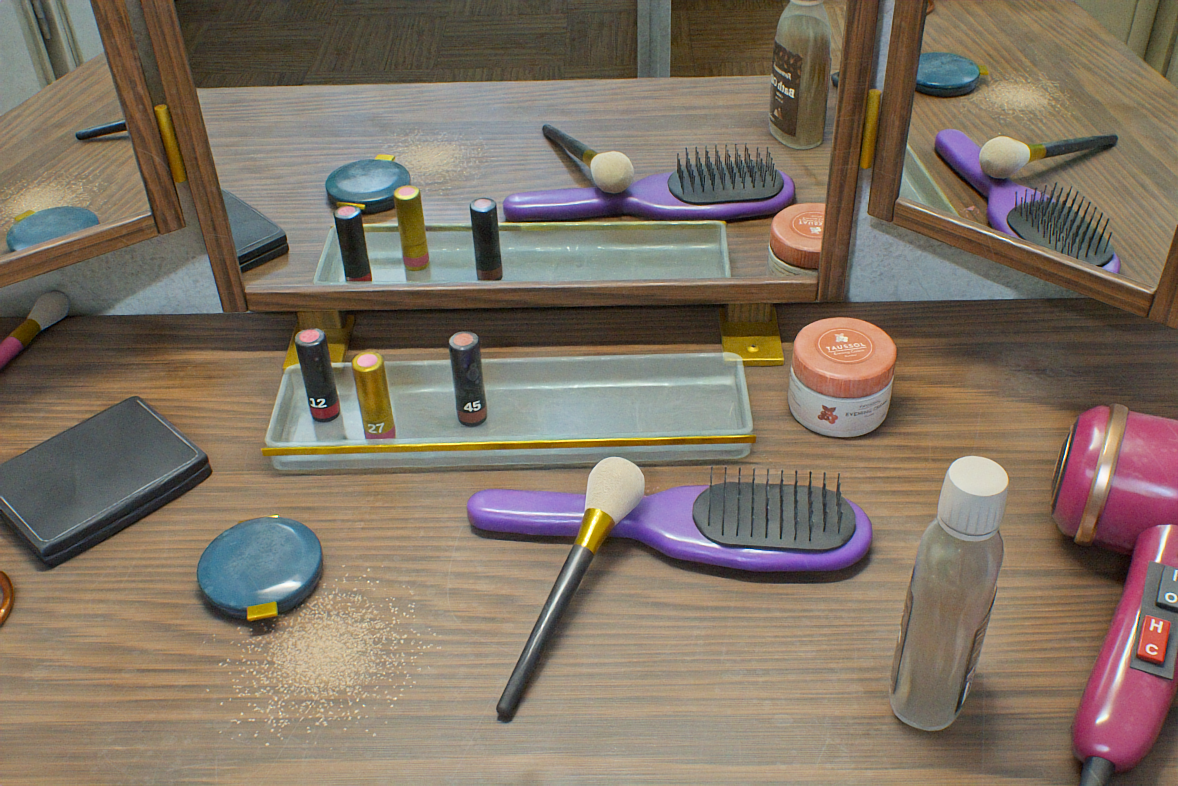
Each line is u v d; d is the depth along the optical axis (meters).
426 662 0.666
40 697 0.655
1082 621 0.674
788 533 0.700
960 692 0.605
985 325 0.878
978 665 0.654
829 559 0.694
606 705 0.641
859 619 0.680
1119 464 0.666
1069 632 0.669
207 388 0.848
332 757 0.622
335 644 0.677
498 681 0.655
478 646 0.673
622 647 0.670
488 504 0.730
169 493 0.760
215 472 0.784
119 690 0.657
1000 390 0.823
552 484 0.767
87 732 0.638
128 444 0.780
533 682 0.654
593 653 0.667
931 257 0.902
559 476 0.772
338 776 0.614
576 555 0.681
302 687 0.655
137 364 0.871
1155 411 0.803
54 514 0.734
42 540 0.717
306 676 0.661
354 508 0.756
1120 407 0.690
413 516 0.749
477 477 0.774
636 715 0.636
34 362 0.876
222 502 0.763
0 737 0.637
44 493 0.748
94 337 0.896
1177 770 0.603
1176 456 0.660
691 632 0.676
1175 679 0.607
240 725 0.638
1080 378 0.830
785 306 0.902
